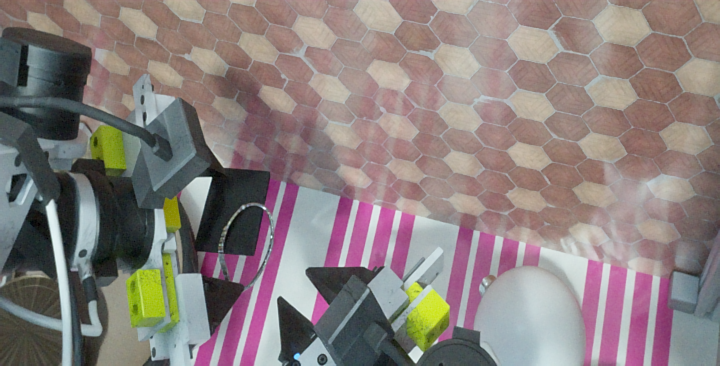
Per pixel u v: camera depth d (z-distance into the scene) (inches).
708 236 35.65
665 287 39.56
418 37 31.26
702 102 29.08
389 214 43.06
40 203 22.85
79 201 24.90
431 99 34.19
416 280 27.65
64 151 23.50
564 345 35.02
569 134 33.05
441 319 26.31
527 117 33.05
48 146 22.62
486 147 35.70
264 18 33.45
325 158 41.08
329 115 37.75
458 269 41.48
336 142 39.48
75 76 23.61
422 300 26.59
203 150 25.05
